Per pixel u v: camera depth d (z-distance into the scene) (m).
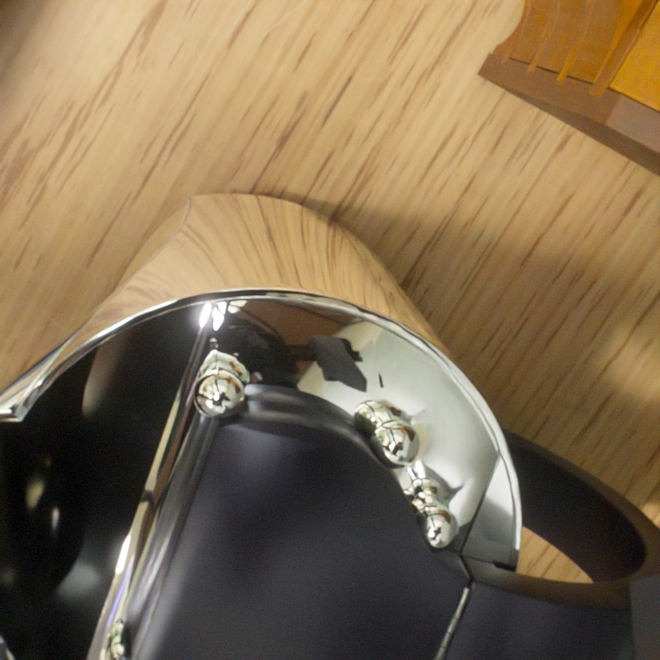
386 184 0.260
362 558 0.182
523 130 0.261
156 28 0.244
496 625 0.188
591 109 0.191
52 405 0.206
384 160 0.258
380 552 0.182
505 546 0.195
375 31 0.251
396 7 0.250
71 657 0.207
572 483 0.256
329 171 0.257
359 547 0.181
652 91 0.182
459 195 0.263
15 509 0.203
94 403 0.252
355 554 0.182
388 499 0.180
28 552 0.209
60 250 0.253
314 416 0.180
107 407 0.253
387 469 0.180
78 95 0.245
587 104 0.193
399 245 0.264
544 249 0.269
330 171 0.257
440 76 0.255
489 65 0.251
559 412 0.280
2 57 0.241
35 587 0.211
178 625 0.180
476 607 0.187
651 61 0.182
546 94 0.212
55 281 0.254
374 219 0.261
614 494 0.253
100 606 0.231
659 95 0.181
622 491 0.288
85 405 0.252
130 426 0.254
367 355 0.183
